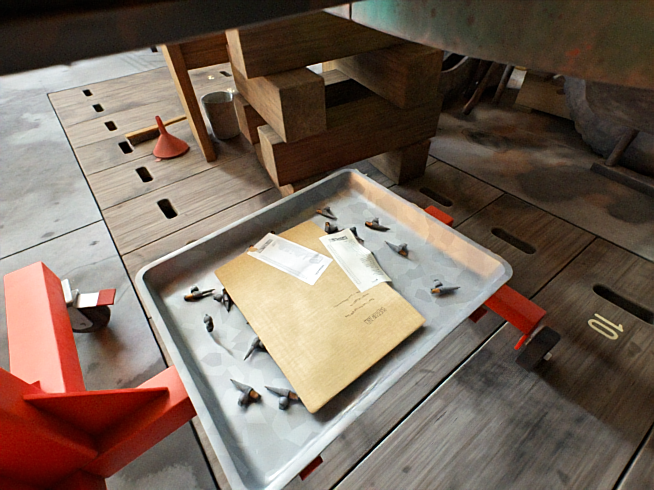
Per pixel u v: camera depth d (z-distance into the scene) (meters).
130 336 0.719
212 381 0.449
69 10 0.109
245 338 0.491
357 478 0.522
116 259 0.886
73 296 0.668
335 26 0.745
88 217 1.018
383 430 0.567
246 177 1.133
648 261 0.796
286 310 0.500
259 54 0.708
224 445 0.358
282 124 0.746
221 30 0.132
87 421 0.392
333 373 0.430
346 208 0.693
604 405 0.581
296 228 0.635
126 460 0.437
